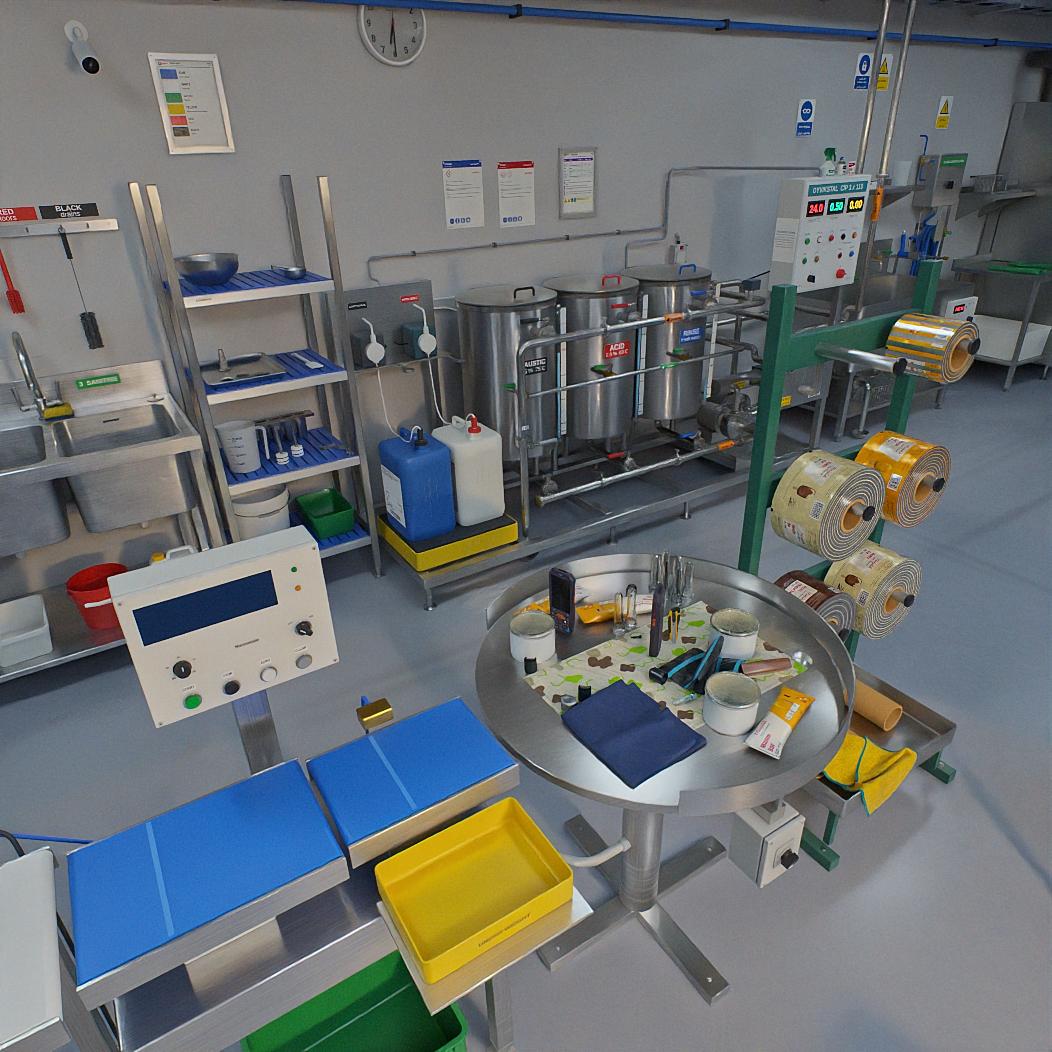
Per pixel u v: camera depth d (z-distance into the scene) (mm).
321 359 3191
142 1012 1057
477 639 3013
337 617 3188
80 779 2397
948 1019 1665
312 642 1240
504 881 1181
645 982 1760
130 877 1107
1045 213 5553
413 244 3497
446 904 1148
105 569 2978
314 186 3169
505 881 1181
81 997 967
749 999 1717
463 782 1256
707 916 1905
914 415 5247
